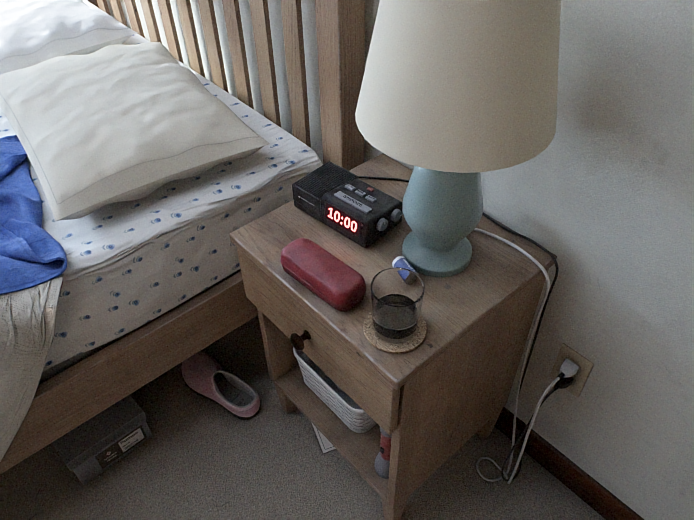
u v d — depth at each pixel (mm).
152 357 1255
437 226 927
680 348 969
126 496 1375
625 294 1000
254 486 1387
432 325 932
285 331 1129
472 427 1291
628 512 1259
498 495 1365
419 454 1133
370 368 912
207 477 1405
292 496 1368
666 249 902
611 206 939
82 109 1225
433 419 1080
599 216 965
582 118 904
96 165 1112
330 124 1270
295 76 1334
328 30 1125
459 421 1200
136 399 1563
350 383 1003
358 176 1210
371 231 1043
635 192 896
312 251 992
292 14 1233
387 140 779
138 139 1155
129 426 1395
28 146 1203
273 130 1385
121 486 1392
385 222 1046
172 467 1424
